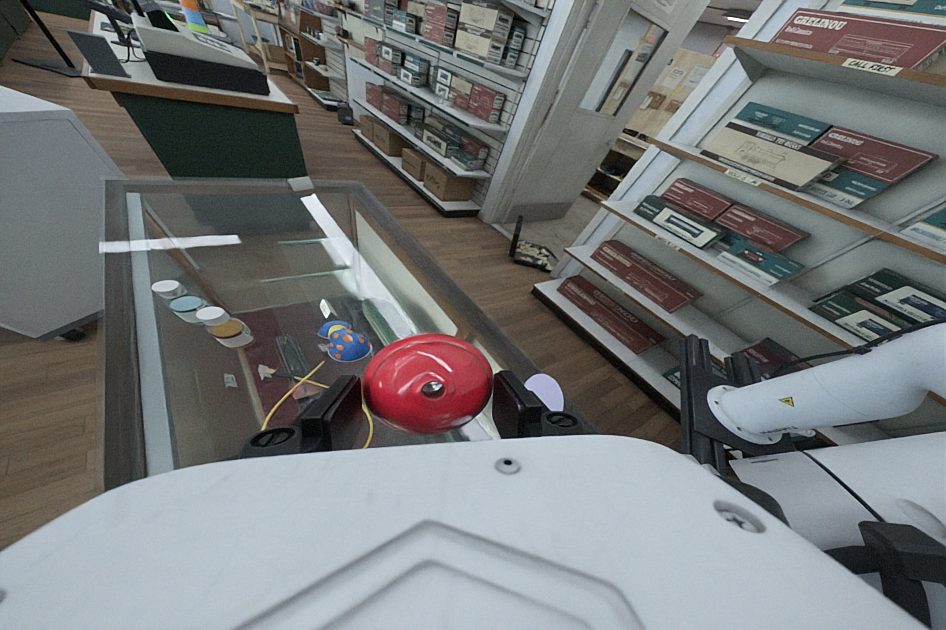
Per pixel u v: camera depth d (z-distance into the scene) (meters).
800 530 0.096
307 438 0.081
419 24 2.361
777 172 1.036
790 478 0.109
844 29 0.839
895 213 1.016
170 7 2.302
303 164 1.677
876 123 0.979
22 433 0.941
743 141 1.073
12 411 0.975
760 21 1.085
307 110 4.046
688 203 1.391
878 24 0.797
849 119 1.017
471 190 2.732
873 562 0.079
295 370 0.933
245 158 1.525
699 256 1.256
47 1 4.444
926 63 0.785
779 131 1.086
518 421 0.093
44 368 1.086
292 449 0.069
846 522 0.092
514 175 2.410
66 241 0.982
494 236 2.666
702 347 0.636
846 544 0.089
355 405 0.111
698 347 0.630
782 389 0.423
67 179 0.910
